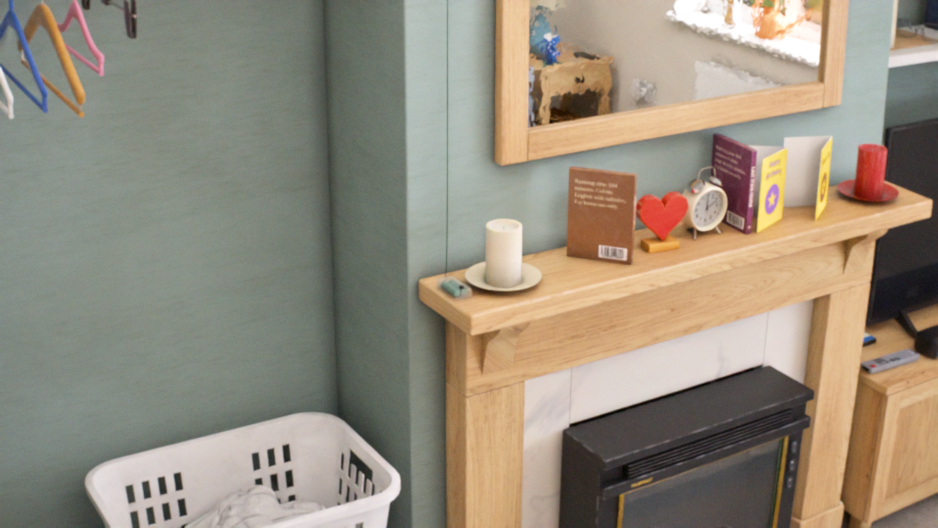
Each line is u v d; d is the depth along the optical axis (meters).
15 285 2.620
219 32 2.668
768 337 3.203
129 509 2.807
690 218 2.836
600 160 2.807
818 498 3.438
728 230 2.912
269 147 2.809
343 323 2.986
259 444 2.930
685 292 2.936
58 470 2.800
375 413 2.931
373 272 2.797
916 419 3.554
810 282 3.137
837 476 3.449
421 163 2.591
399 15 2.483
